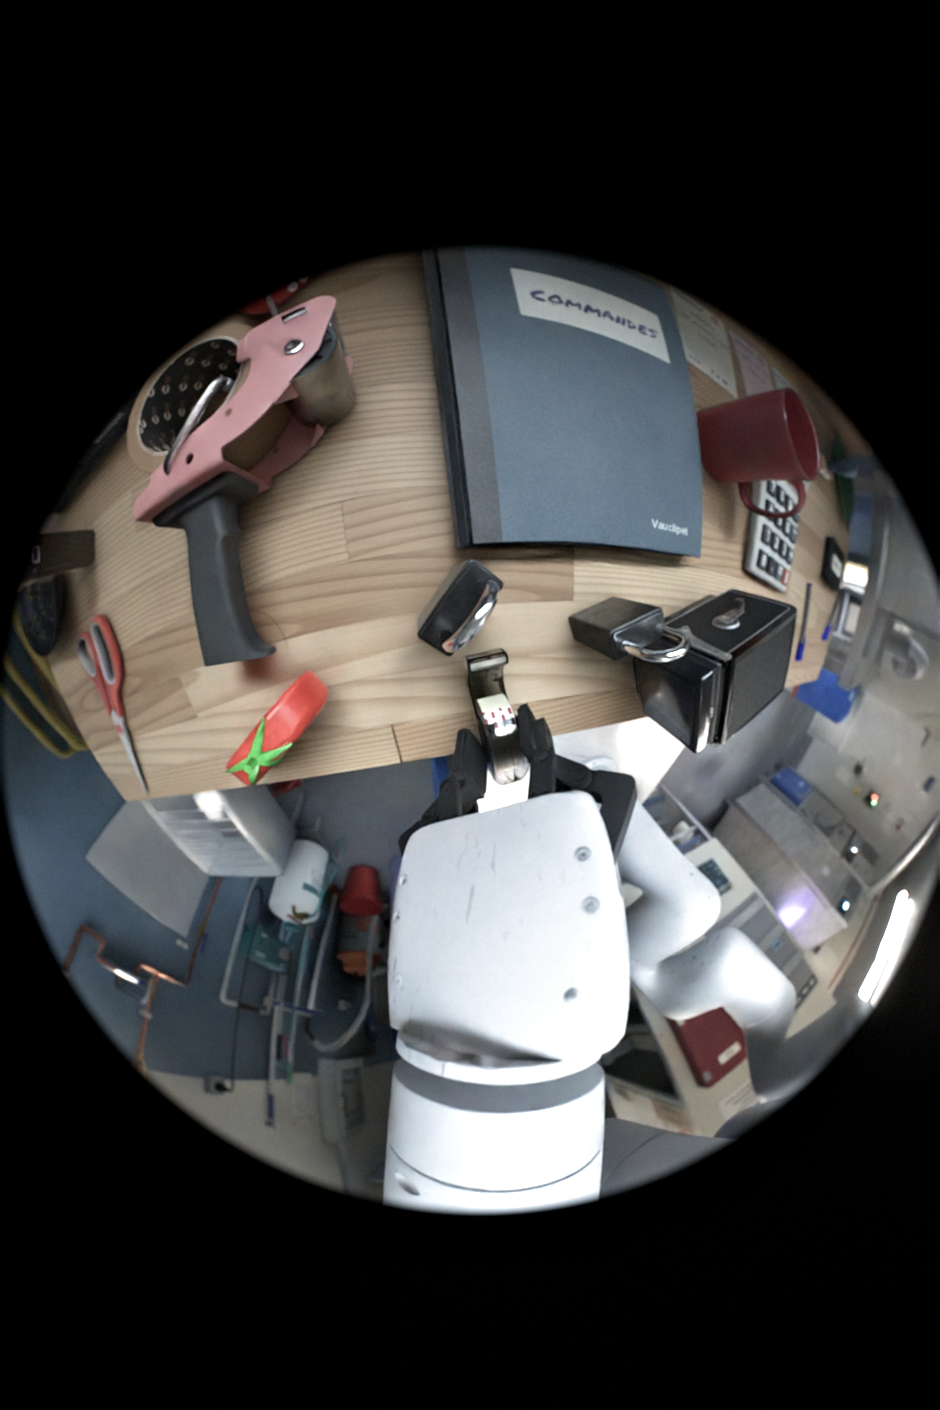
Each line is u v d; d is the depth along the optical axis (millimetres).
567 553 175
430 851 118
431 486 136
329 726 208
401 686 205
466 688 218
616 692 252
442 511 146
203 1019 366
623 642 157
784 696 1768
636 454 120
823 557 201
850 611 1094
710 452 119
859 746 1600
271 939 789
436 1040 54
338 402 78
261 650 129
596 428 109
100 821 327
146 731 157
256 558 130
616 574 190
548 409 100
